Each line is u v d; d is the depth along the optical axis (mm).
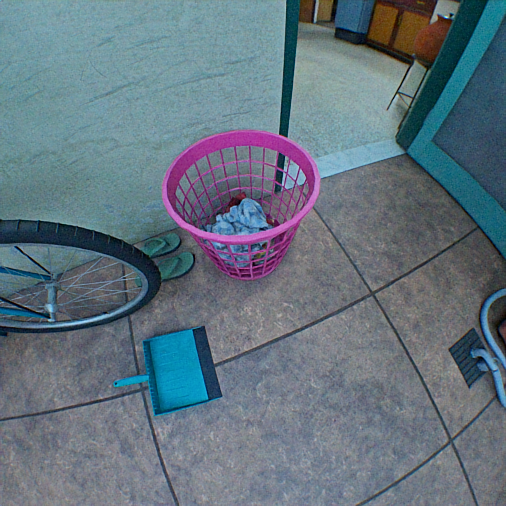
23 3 177
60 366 629
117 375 616
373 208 874
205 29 350
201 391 583
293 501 409
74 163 484
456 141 748
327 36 2619
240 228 570
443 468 382
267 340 650
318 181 441
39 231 274
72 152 457
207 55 399
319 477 438
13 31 203
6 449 451
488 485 306
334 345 624
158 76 401
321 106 1345
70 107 371
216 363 626
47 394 576
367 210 871
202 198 807
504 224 648
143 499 419
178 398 574
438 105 746
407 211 854
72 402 567
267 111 584
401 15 1603
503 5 291
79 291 779
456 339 574
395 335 615
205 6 310
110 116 431
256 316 691
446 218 820
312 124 1226
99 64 330
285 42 421
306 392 564
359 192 924
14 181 431
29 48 241
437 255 737
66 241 308
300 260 780
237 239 383
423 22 1458
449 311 625
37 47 247
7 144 354
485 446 378
